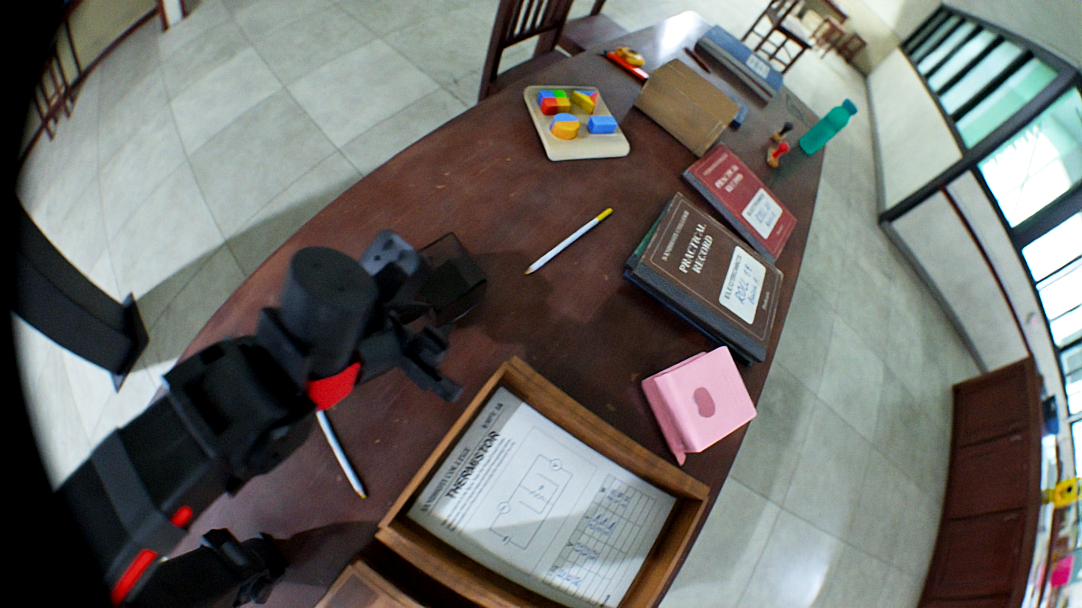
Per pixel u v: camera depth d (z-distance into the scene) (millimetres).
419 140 559
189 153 835
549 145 643
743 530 1212
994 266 2334
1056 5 854
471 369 450
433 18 1757
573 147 665
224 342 132
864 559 1337
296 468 290
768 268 712
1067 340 2357
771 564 1174
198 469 76
